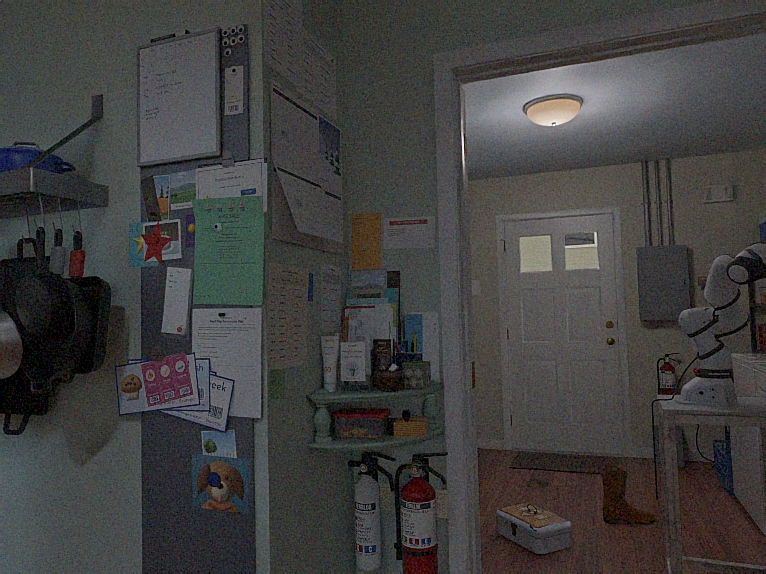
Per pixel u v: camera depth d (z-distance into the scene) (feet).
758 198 14.519
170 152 5.110
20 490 5.703
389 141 6.324
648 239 15.217
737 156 14.722
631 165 15.608
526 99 10.640
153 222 5.184
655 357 15.206
